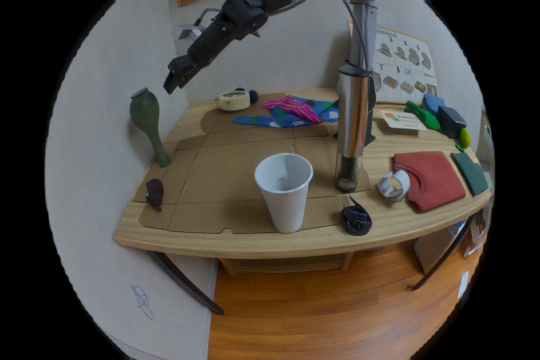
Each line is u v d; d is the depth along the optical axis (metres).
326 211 0.383
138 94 0.407
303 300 0.921
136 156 0.546
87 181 0.329
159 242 0.371
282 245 0.347
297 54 0.767
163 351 0.421
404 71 0.625
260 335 0.799
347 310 0.832
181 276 0.598
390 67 0.631
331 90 0.811
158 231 0.392
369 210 0.371
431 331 0.465
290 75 0.828
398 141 0.516
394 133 0.546
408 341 0.535
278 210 0.313
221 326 0.843
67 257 0.189
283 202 0.295
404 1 0.473
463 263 0.708
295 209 0.313
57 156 0.206
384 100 0.651
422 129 0.498
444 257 0.563
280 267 1.009
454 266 0.748
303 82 0.844
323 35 0.703
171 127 0.766
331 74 0.811
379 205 0.375
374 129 0.570
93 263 0.295
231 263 1.021
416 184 0.385
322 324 0.803
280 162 0.342
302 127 0.606
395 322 0.686
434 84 0.611
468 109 0.742
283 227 0.346
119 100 0.445
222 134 0.634
